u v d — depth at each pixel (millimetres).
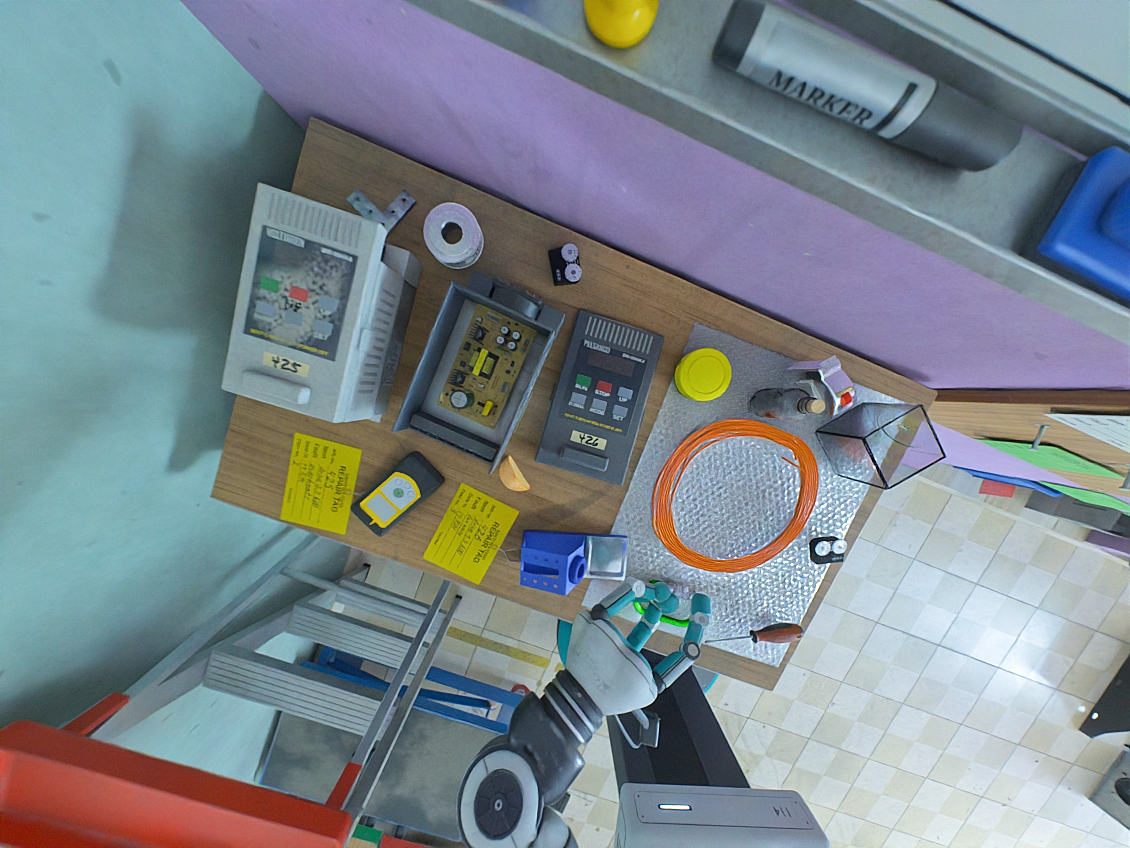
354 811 471
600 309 454
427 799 1184
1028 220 164
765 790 607
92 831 412
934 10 137
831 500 501
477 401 415
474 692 1272
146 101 328
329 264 331
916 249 273
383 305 377
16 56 256
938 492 1352
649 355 444
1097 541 1258
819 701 1486
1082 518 1122
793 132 156
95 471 402
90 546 426
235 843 420
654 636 529
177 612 594
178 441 483
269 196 323
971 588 1419
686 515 500
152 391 427
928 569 1402
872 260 303
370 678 1247
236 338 341
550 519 496
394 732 623
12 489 341
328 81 356
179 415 470
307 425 469
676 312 456
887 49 150
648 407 475
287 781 1161
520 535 499
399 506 456
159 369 426
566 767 292
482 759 291
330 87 365
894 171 160
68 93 284
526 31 140
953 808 1590
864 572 1398
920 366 458
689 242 386
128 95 316
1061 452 487
